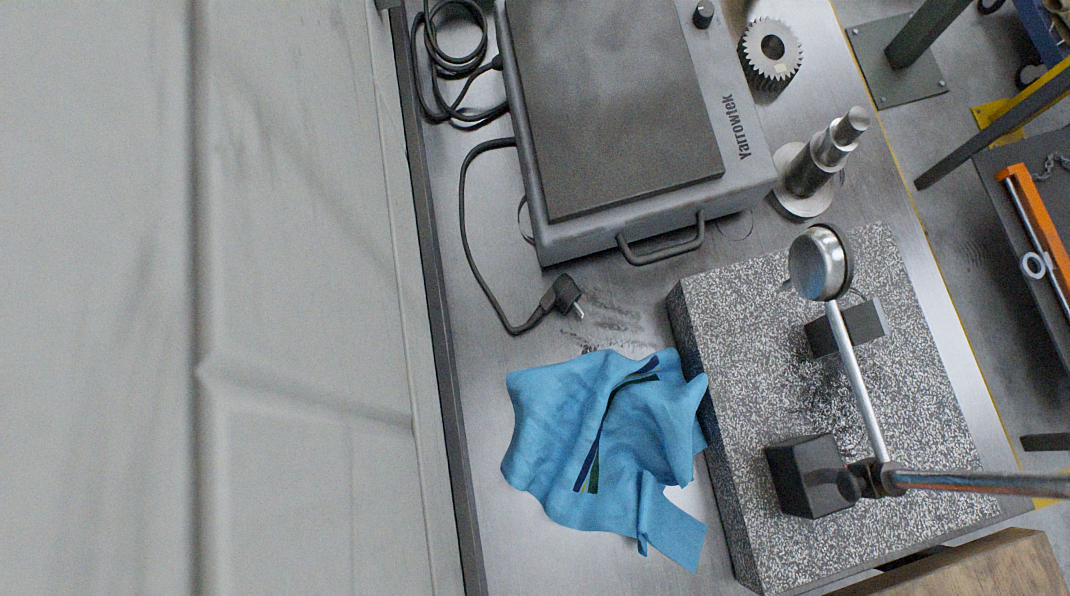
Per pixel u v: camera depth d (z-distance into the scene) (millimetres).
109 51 118
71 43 107
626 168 526
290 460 172
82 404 94
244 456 145
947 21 1558
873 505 465
